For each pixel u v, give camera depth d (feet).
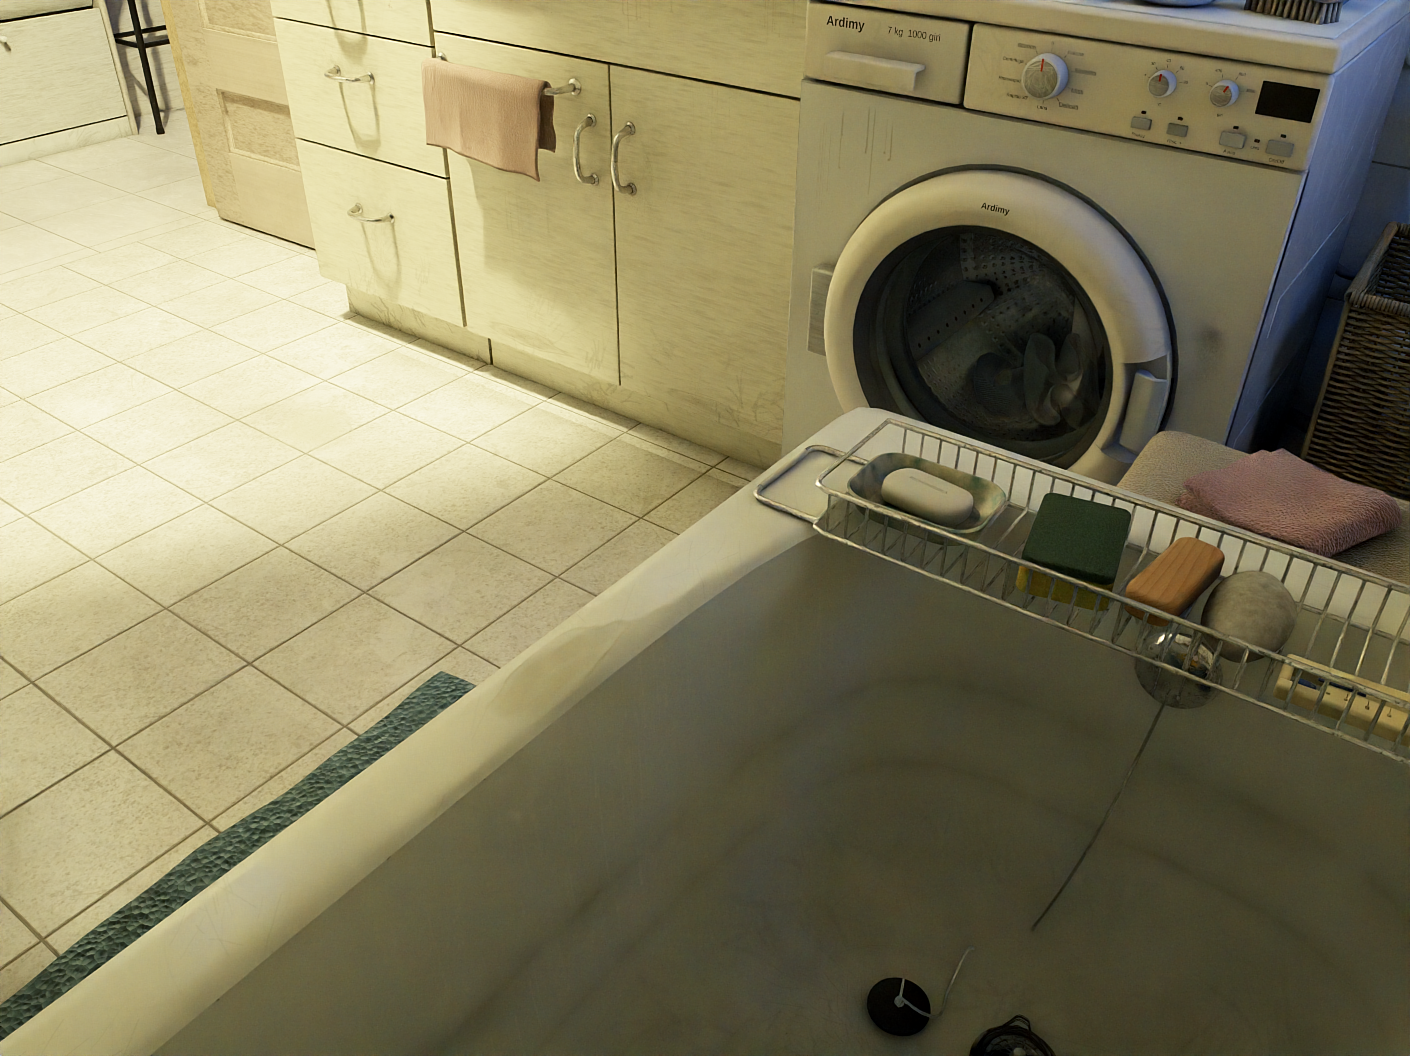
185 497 6.343
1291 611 2.490
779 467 3.159
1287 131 3.642
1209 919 3.129
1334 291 5.504
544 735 2.338
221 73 9.061
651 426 7.064
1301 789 2.862
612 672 2.479
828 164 4.717
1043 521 2.738
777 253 5.661
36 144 11.467
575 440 6.917
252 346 7.939
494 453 6.784
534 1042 2.653
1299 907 2.948
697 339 6.240
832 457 3.208
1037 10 3.926
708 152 5.630
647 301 6.333
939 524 2.820
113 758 4.706
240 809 4.492
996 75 4.121
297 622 5.454
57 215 10.112
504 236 6.784
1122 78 3.869
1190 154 3.863
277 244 9.565
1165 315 4.166
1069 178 4.148
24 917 4.057
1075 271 4.145
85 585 5.669
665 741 2.731
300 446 6.818
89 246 9.492
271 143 9.175
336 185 7.527
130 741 4.788
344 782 4.565
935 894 3.519
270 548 5.952
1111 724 3.132
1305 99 3.568
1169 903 3.188
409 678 5.140
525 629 5.436
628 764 2.631
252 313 8.399
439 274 7.308
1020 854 3.418
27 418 7.061
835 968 3.370
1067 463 4.558
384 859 2.055
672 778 2.818
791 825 3.353
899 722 3.396
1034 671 3.206
